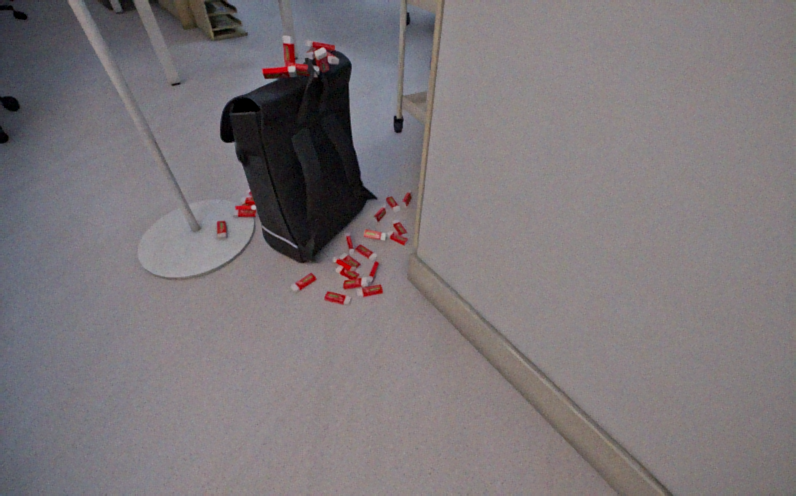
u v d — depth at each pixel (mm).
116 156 1252
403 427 639
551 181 448
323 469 589
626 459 531
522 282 570
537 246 512
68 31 2289
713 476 439
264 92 641
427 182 667
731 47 271
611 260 426
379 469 592
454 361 734
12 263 889
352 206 989
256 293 843
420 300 843
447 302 769
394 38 2395
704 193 323
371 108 1592
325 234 917
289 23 1893
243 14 2756
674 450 469
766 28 254
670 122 321
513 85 434
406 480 582
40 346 732
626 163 366
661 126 328
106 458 593
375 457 604
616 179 381
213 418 641
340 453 607
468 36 457
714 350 374
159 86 1706
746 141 286
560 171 432
